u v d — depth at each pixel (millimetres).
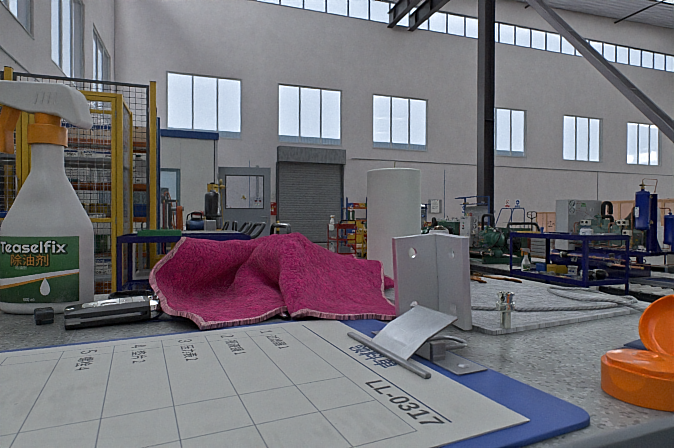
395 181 538
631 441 82
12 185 3450
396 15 17555
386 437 171
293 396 210
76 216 413
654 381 204
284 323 355
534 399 209
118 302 367
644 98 8645
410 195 542
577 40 9770
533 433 176
